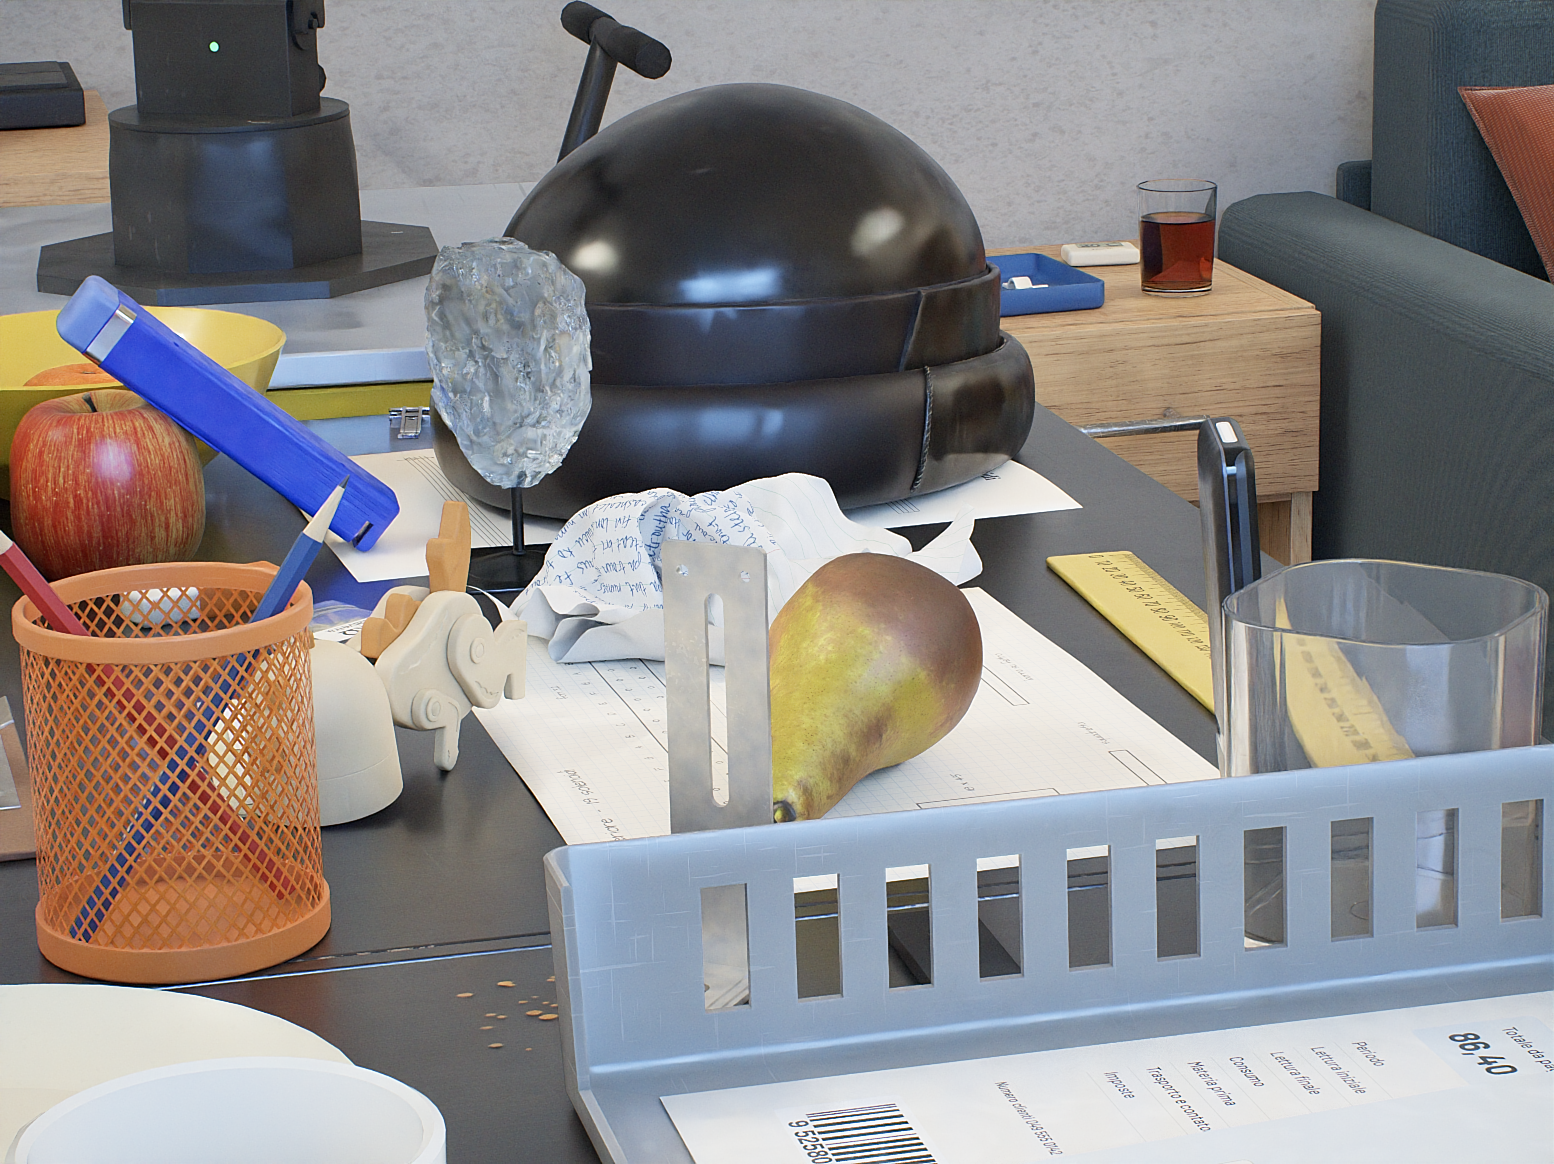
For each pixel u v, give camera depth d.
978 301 1.539
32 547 1.423
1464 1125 0.891
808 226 1.480
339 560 1.452
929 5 3.222
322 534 1.024
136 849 1.031
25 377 1.630
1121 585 1.378
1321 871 0.971
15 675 1.308
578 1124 0.917
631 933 0.928
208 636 0.993
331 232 1.900
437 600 1.186
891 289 1.497
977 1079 0.927
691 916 0.931
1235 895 0.966
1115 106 3.286
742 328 1.461
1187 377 2.961
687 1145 0.892
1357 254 3.017
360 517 1.453
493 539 1.477
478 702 1.202
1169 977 0.966
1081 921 1.046
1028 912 0.953
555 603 1.282
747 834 0.930
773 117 1.519
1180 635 1.312
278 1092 0.718
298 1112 0.718
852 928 0.942
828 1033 0.946
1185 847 1.104
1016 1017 0.958
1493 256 3.129
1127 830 0.955
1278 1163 0.873
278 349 1.555
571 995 0.900
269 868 1.062
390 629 1.174
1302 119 3.331
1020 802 0.947
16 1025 0.951
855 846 0.938
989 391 1.521
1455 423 2.818
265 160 1.866
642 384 1.466
